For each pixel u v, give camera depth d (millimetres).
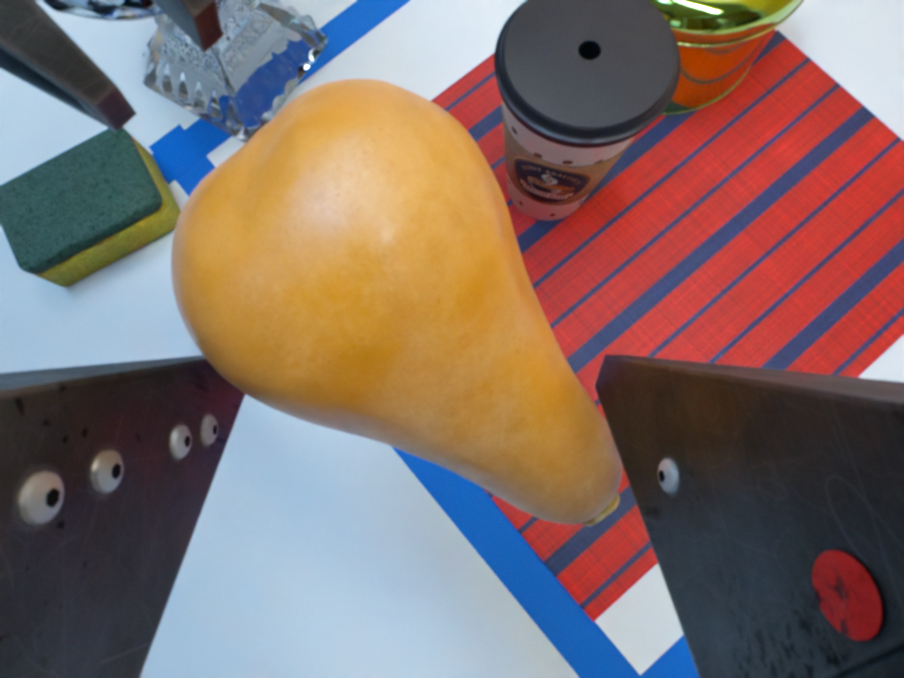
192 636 288
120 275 329
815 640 55
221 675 284
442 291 78
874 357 301
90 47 361
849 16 346
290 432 307
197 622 289
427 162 75
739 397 69
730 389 71
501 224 88
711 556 75
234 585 292
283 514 298
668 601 283
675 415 86
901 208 318
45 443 57
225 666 284
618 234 320
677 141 331
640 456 100
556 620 283
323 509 298
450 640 283
